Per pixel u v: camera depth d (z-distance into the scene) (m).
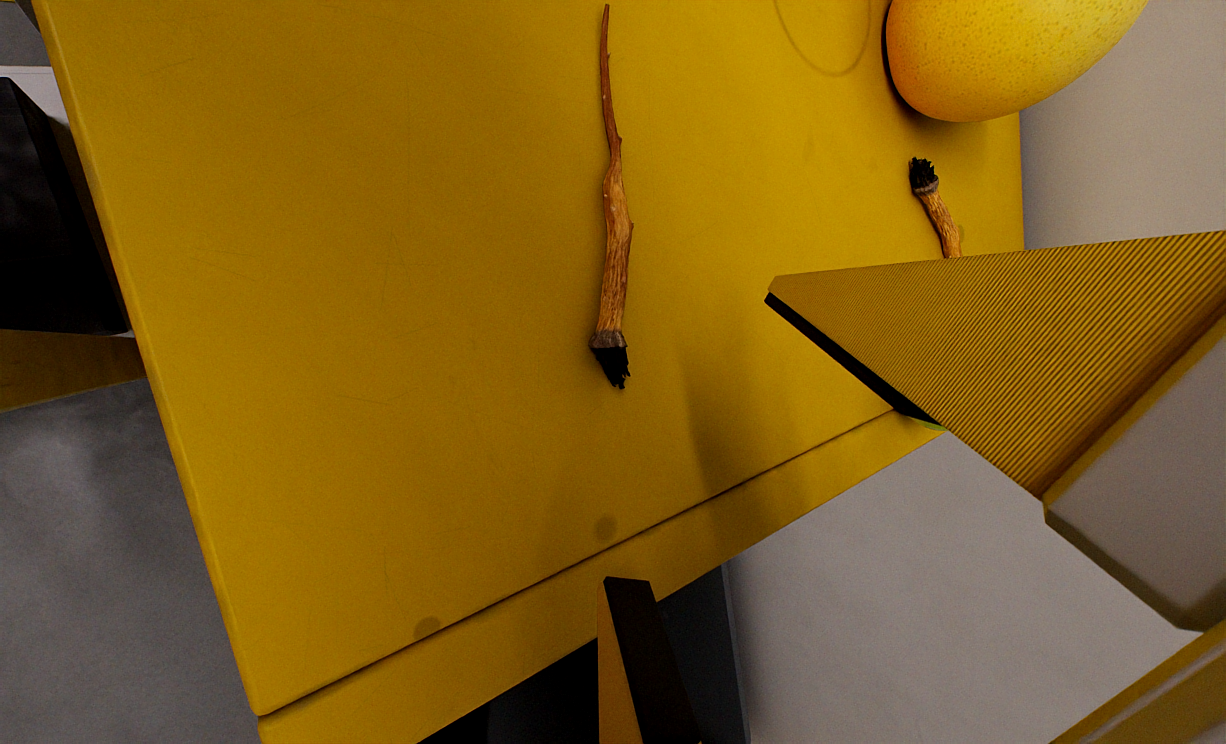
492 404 0.146
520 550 0.152
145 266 0.105
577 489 0.162
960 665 0.440
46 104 0.642
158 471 0.886
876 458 0.251
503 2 0.142
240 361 0.114
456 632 0.143
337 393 0.125
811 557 0.551
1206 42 0.260
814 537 0.541
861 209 0.235
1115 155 0.295
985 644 0.418
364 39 0.124
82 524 0.838
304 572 0.122
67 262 0.585
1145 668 0.336
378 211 0.128
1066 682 0.376
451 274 0.138
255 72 0.113
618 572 0.171
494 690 0.150
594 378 0.163
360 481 0.128
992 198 0.305
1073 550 0.354
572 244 0.157
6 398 0.190
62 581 0.828
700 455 0.189
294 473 0.120
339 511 0.126
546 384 0.154
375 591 0.131
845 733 0.566
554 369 0.155
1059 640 0.373
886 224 0.247
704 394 0.189
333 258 0.123
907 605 0.469
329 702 0.127
